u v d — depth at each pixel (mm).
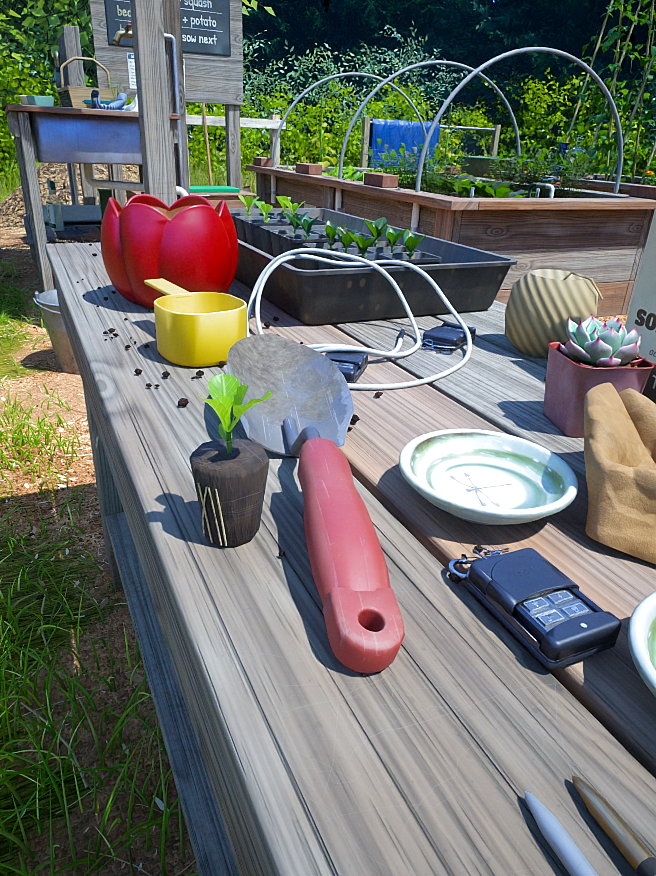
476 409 478
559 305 559
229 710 218
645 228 3175
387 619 236
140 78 2062
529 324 576
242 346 464
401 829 183
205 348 521
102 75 4076
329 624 240
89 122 2465
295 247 818
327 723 215
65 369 2215
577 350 418
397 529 324
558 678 247
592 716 223
